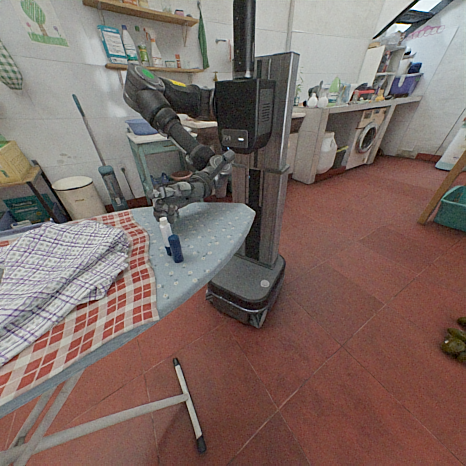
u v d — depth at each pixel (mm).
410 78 3269
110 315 272
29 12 1442
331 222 2011
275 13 2248
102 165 2006
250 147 681
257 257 1187
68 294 287
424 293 1299
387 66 3263
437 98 3278
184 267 347
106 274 317
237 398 871
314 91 2592
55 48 1550
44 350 240
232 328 1126
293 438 777
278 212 971
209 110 704
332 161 2858
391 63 3363
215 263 355
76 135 1805
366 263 1525
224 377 933
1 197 1755
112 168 1895
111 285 315
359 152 3167
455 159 3005
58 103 1669
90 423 594
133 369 972
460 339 1033
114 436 799
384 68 3276
